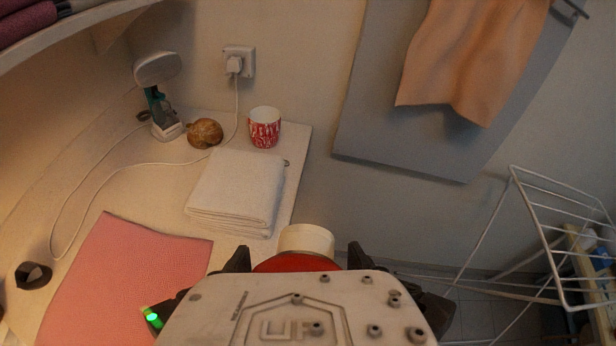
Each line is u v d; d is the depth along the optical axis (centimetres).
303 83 62.3
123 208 45.1
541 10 25.7
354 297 8.3
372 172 83.0
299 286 9.3
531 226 87.7
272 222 43.9
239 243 43.8
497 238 100.0
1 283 25.5
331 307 7.8
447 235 104.8
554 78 40.2
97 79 50.5
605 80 32.0
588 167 54.4
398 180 83.4
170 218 45.3
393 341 5.9
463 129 58.5
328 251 17.5
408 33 43.9
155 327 8.8
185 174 53.6
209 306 8.0
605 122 40.1
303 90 64.0
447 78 47.1
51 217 39.6
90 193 46.1
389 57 49.3
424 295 10.8
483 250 110.8
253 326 7.0
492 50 35.4
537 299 37.6
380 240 117.7
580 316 97.9
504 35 31.8
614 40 23.4
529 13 28.0
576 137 48.9
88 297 30.8
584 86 37.0
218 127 59.9
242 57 54.8
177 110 71.4
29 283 26.6
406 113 59.6
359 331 6.4
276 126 57.0
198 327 6.7
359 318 7.1
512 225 90.0
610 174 51.6
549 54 34.7
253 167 45.3
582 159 53.3
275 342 6.2
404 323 6.6
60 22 19.4
